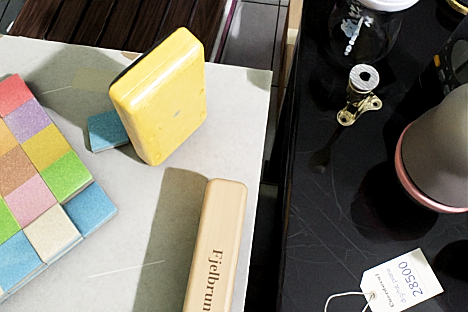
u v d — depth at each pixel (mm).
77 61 485
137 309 378
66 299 381
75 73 478
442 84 434
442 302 391
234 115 456
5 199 401
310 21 523
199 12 1335
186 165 433
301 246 412
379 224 420
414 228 419
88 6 1365
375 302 391
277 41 1603
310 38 512
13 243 384
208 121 454
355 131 462
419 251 409
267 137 1442
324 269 403
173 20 1323
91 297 382
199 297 335
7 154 420
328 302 391
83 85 472
